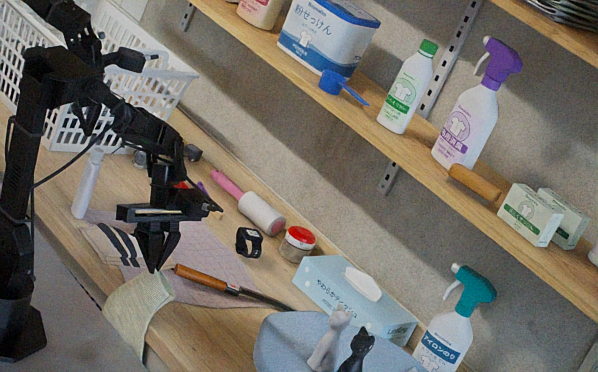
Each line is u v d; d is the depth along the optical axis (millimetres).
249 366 1916
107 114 2377
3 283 1686
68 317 1864
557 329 2020
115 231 2097
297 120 2482
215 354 1905
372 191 2330
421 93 2029
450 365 2065
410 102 2029
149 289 1889
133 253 2072
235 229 2385
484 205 1898
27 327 1769
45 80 1534
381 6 2330
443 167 1991
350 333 1985
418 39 2261
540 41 2065
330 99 2072
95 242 2066
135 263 2065
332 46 2158
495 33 2135
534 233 1822
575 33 1800
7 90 2479
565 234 1866
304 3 2197
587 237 1986
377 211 2319
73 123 2388
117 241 2080
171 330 1914
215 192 2514
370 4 2350
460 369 2144
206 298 2064
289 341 1868
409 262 2258
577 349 1990
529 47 2082
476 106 1947
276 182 2520
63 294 1921
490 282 2040
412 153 1988
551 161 2042
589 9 1892
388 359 1956
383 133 2021
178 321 1951
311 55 2188
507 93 2112
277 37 2310
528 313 2064
